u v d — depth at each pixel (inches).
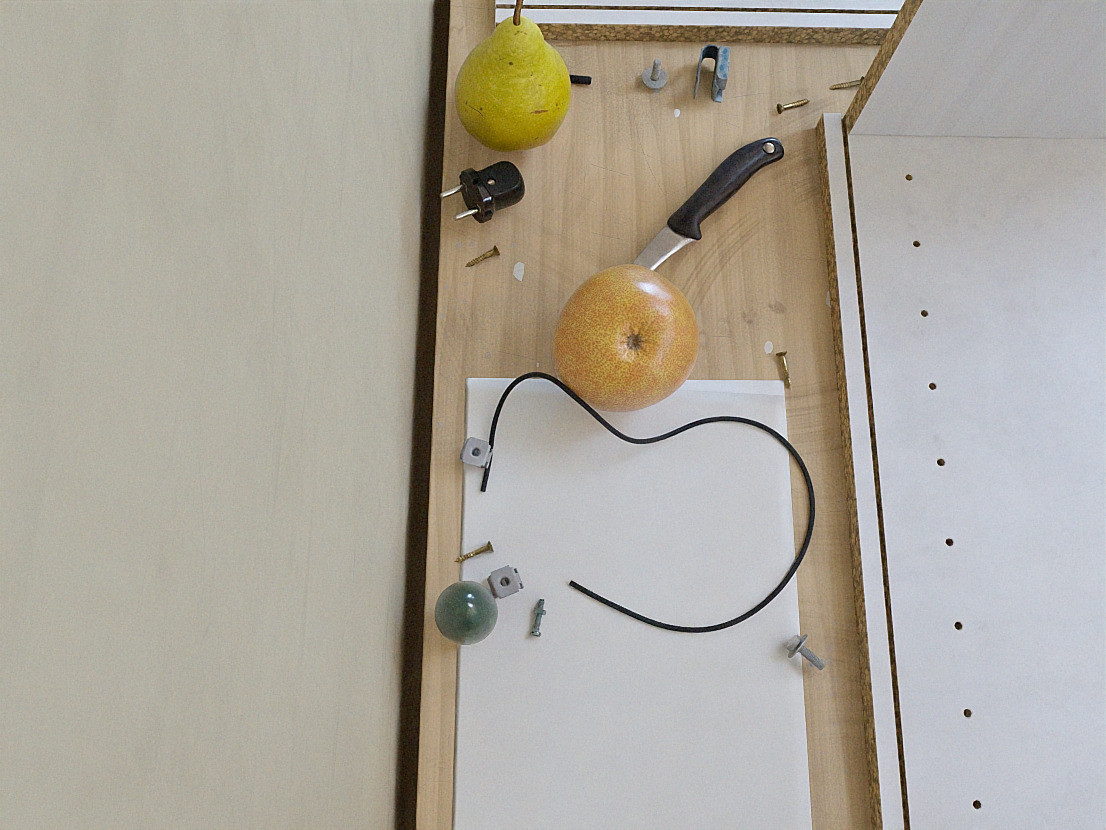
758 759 21.64
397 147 21.69
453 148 25.93
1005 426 23.20
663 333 21.08
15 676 6.16
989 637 21.79
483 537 22.97
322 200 14.53
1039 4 20.39
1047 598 22.05
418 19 24.94
